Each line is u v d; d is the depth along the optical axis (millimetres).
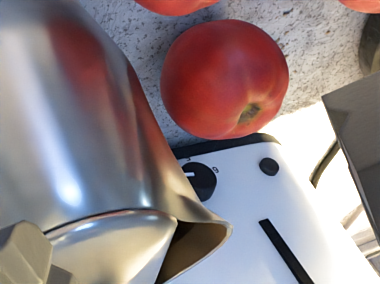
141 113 224
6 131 184
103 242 181
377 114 52
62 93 197
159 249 201
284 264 350
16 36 200
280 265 348
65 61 204
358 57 429
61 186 181
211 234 248
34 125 187
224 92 283
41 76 196
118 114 208
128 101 219
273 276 341
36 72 196
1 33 199
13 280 64
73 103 197
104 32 238
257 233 358
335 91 59
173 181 223
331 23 386
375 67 413
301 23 369
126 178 194
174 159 241
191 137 400
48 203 177
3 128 184
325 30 388
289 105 435
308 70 413
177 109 297
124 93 219
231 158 395
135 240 190
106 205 184
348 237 393
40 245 70
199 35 292
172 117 306
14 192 177
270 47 296
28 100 190
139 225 188
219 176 380
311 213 386
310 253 362
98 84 209
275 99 303
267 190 386
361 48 416
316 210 391
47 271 70
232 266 337
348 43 414
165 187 211
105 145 195
